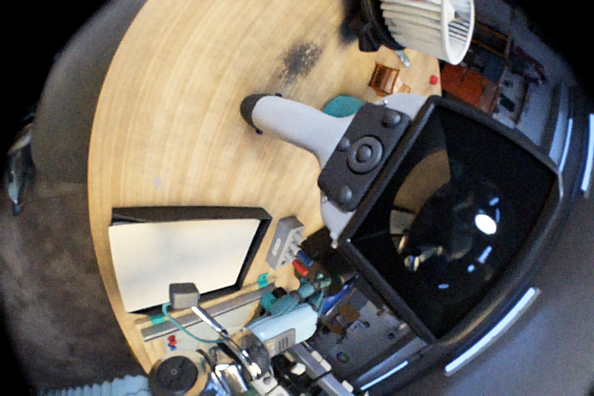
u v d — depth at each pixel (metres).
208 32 0.082
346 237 0.104
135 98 0.084
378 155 0.093
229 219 0.233
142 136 0.114
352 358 3.849
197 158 0.175
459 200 0.064
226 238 0.271
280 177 0.291
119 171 0.114
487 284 0.054
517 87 1.155
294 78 0.179
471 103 1.468
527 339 0.745
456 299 0.063
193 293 0.141
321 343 4.182
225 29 0.088
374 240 0.094
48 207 0.255
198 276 0.274
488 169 0.054
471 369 1.199
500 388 0.682
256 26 0.102
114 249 0.138
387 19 0.104
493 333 1.184
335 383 1.048
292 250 0.409
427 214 0.075
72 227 0.418
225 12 0.072
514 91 1.240
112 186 0.116
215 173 0.206
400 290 0.082
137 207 0.150
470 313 0.056
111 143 0.092
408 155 0.081
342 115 0.224
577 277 0.421
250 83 0.153
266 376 0.779
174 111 0.122
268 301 0.443
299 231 0.377
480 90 1.314
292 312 0.212
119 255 0.147
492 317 1.475
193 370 0.120
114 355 0.969
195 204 0.212
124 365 1.128
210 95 0.136
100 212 0.116
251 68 0.140
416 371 2.176
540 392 0.297
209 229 0.236
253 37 0.111
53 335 0.347
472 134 0.057
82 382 0.616
